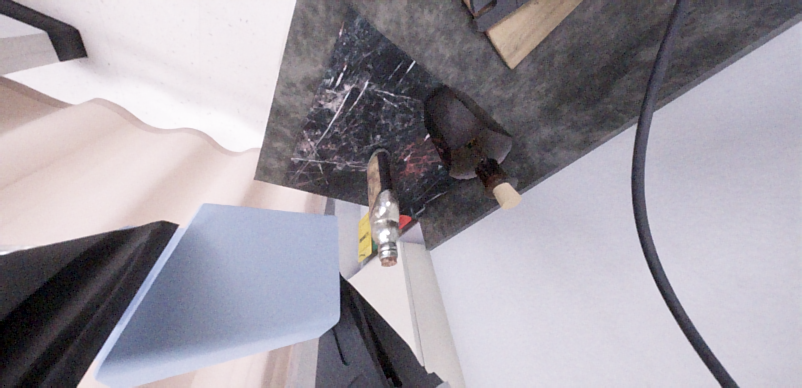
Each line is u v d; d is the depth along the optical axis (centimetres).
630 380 20.8
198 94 99.5
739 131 20.3
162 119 105.3
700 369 18.0
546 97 32.7
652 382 19.7
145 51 83.9
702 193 20.9
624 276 23.4
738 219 18.8
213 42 85.6
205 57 88.9
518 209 36.1
